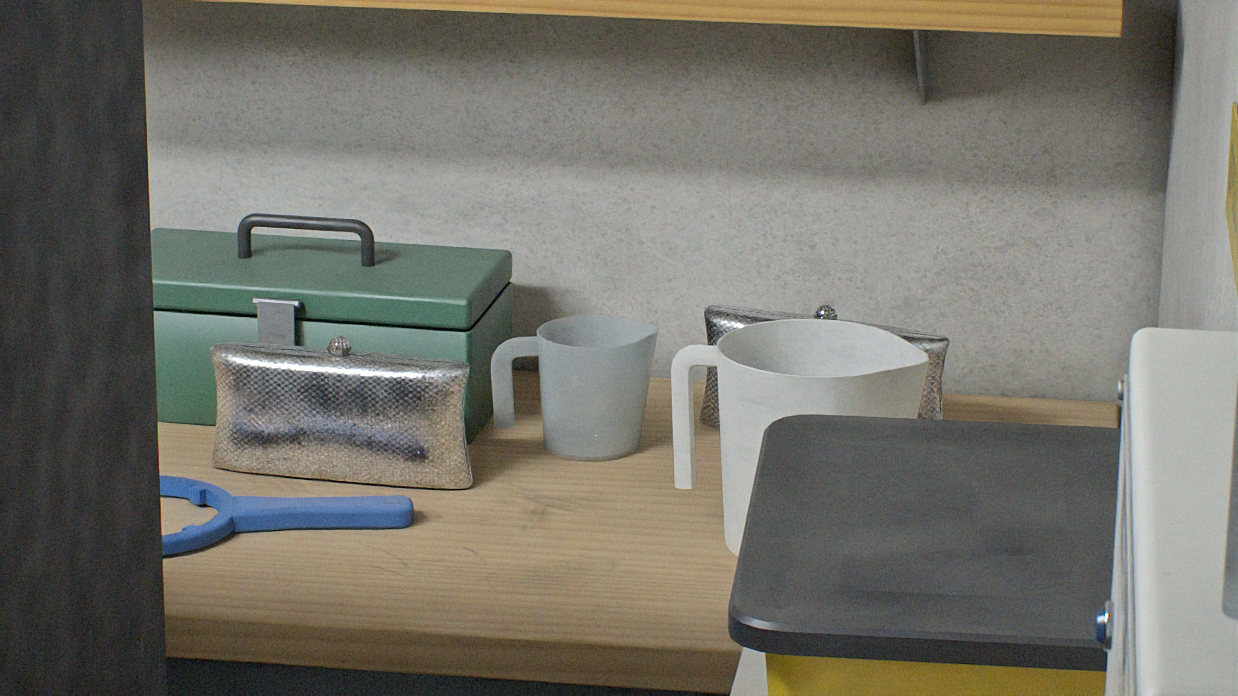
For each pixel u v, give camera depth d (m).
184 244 2.823
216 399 2.743
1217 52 1.966
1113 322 2.827
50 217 1.672
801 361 2.529
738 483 2.445
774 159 2.826
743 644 1.657
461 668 2.330
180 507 2.563
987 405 2.831
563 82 2.833
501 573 2.434
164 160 2.906
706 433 2.750
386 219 2.893
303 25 2.851
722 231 2.852
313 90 2.867
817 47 2.792
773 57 2.800
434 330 2.687
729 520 2.471
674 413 2.499
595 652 2.312
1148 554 0.959
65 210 1.698
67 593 1.735
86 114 1.721
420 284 2.712
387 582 2.414
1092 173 2.790
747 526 1.783
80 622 1.763
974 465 1.882
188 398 2.748
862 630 1.641
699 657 2.301
